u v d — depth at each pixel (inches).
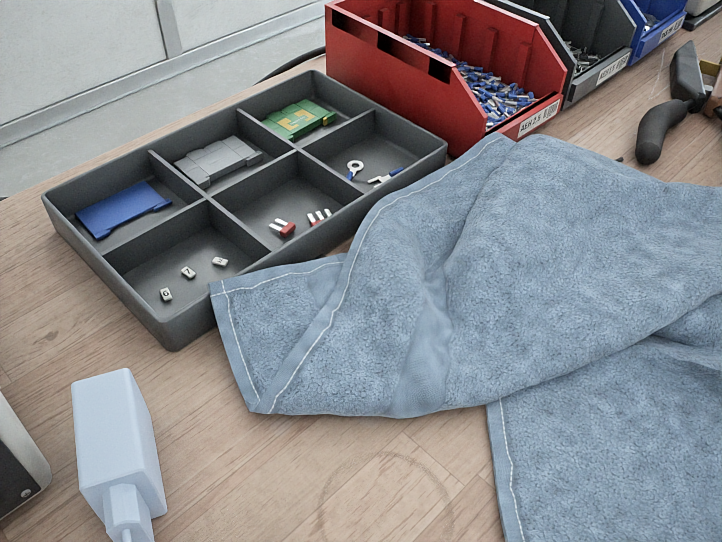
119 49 82.02
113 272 13.90
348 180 16.57
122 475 9.90
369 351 12.91
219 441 12.40
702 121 20.85
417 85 18.36
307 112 19.93
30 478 10.66
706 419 12.67
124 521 9.61
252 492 11.69
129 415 10.63
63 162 74.89
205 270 15.45
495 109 19.53
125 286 13.64
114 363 13.63
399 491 11.76
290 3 98.49
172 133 17.68
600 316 13.14
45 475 11.08
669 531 10.98
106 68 82.14
